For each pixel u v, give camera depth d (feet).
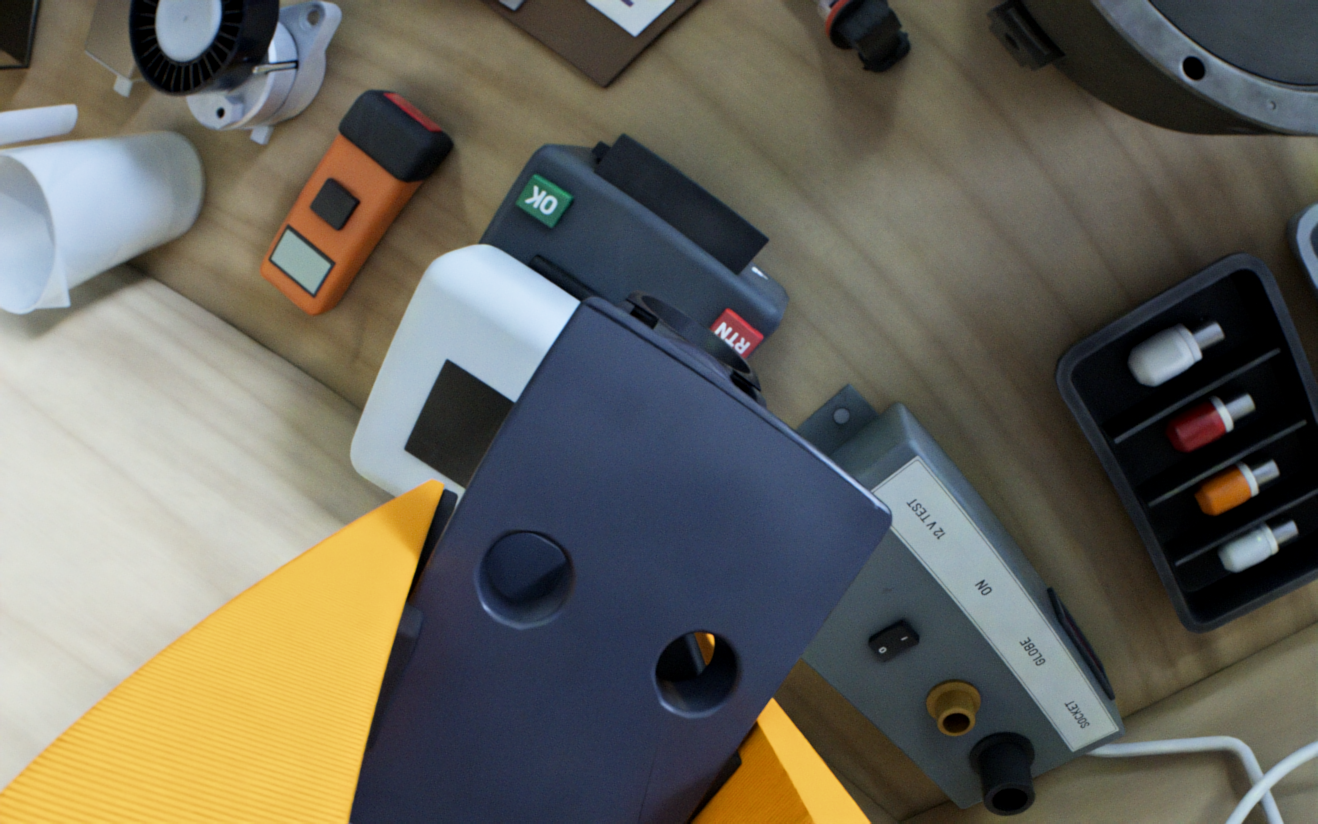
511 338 0.671
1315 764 0.968
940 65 0.515
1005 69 0.494
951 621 1.090
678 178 0.605
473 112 0.636
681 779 0.196
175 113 0.529
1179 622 1.178
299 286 0.813
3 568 0.558
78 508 0.656
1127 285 0.713
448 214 0.784
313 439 0.994
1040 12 0.329
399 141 0.615
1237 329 0.690
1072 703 1.171
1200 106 0.312
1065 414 0.921
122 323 0.745
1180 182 0.545
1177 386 0.792
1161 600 1.152
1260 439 0.775
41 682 0.582
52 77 0.379
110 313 0.727
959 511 0.923
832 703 1.568
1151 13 0.238
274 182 0.695
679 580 0.166
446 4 0.470
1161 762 1.275
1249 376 0.744
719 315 0.746
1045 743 1.269
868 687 1.246
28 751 0.553
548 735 0.179
